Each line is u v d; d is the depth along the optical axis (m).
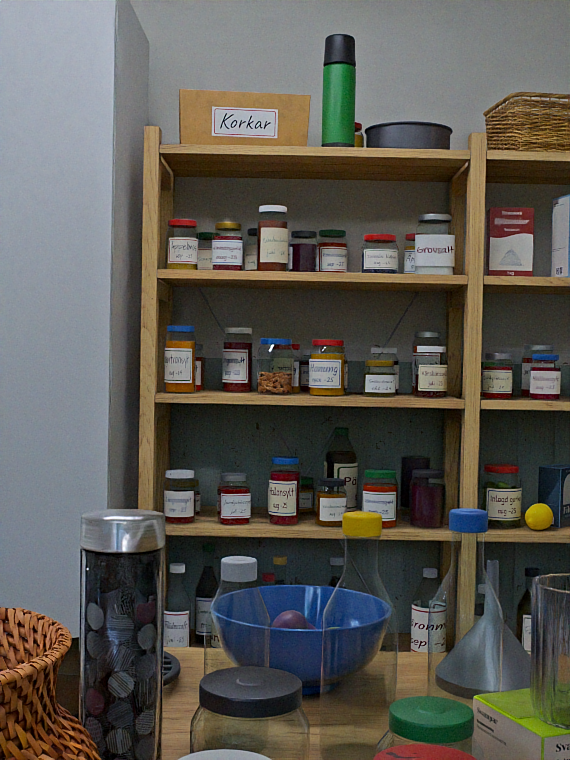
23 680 0.608
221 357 2.634
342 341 2.357
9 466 2.148
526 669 1.095
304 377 2.548
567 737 0.715
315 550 2.657
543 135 2.332
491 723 0.766
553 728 0.723
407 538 2.320
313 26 2.619
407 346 2.631
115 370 2.210
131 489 2.467
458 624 2.336
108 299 2.136
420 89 2.623
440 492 2.362
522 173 2.463
